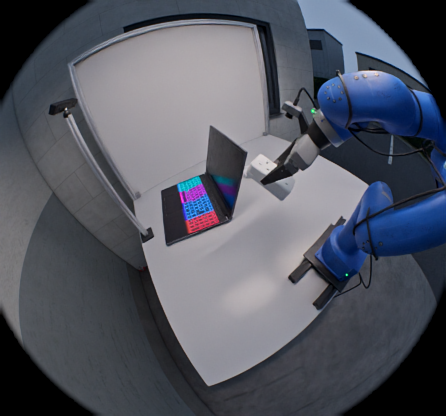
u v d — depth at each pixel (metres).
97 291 0.662
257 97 0.861
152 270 0.499
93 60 0.272
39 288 0.230
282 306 0.343
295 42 0.744
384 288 0.685
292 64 0.928
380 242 0.122
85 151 0.303
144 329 0.842
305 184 0.646
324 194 0.580
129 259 1.326
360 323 0.610
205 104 0.740
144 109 0.592
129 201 1.019
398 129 0.074
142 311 1.013
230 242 0.527
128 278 1.166
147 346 0.701
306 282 0.370
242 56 0.618
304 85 1.154
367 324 0.558
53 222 0.529
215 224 0.570
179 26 0.354
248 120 0.947
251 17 0.484
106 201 0.907
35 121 0.279
